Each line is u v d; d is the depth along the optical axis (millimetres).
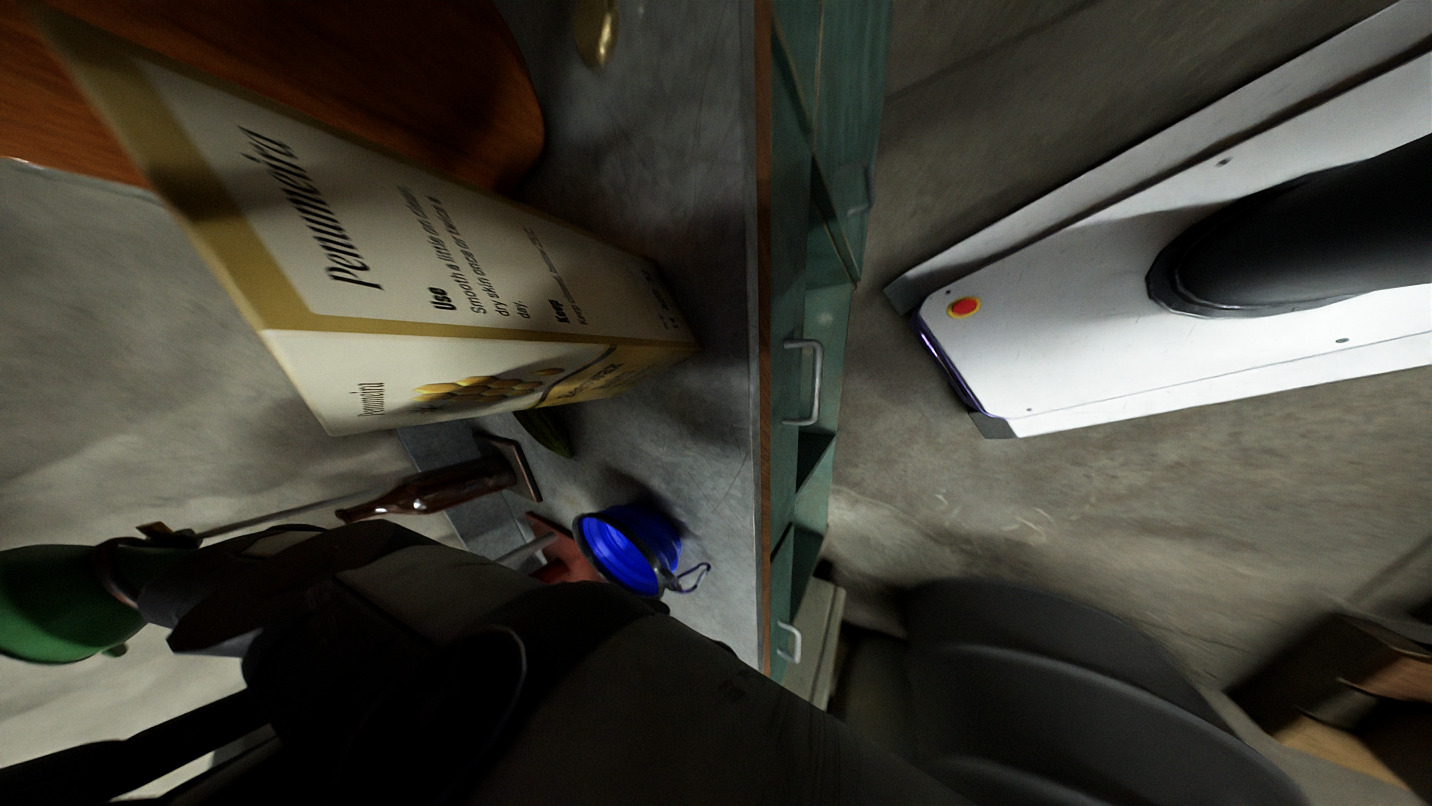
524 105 143
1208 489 587
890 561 1048
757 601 244
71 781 92
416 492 334
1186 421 569
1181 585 663
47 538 256
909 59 578
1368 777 624
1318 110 290
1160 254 366
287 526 75
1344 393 472
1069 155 523
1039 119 525
